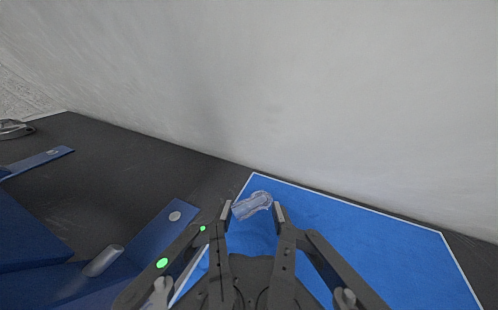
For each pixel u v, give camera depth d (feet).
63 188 0.868
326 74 0.367
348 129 0.474
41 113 1.697
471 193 0.491
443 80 0.294
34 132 1.376
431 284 0.538
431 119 0.358
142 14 0.426
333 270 0.256
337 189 0.823
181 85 0.615
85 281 0.374
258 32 0.350
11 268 0.313
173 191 0.859
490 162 0.387
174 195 0.837
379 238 0.662
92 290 0.363
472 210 0.553
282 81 0.427
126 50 0.573
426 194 0.579
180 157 1.107
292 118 0.527
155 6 0.394
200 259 0.592
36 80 1.340
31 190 0.854
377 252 0.618
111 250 0.440
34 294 0.287
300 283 0.235
